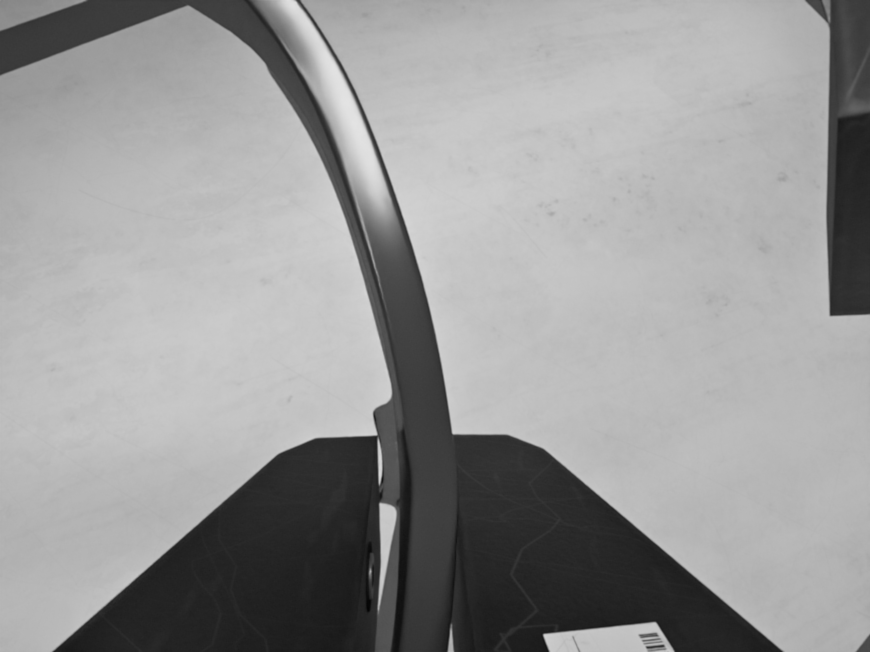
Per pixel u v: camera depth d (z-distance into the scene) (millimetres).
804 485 258
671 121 313
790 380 274
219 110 268
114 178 248
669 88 321
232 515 73
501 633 56
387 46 297
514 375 251
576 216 283
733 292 284
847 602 244
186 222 248
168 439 219
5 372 216
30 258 231
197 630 56
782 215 306
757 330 280
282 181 262
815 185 317
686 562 238
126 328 229
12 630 191
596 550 68
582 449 245
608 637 55
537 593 61
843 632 239
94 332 227
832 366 281
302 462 86
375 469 88
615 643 54
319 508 75
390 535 221
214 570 64
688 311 276
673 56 330
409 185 272
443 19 309
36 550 200
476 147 286
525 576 63
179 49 275
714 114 321
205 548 67
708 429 258
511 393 248
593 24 327
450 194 275
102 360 224
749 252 294
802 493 256
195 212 250
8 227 234
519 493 79
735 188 306
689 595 61
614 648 54
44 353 221
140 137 257
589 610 59
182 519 211
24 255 231
